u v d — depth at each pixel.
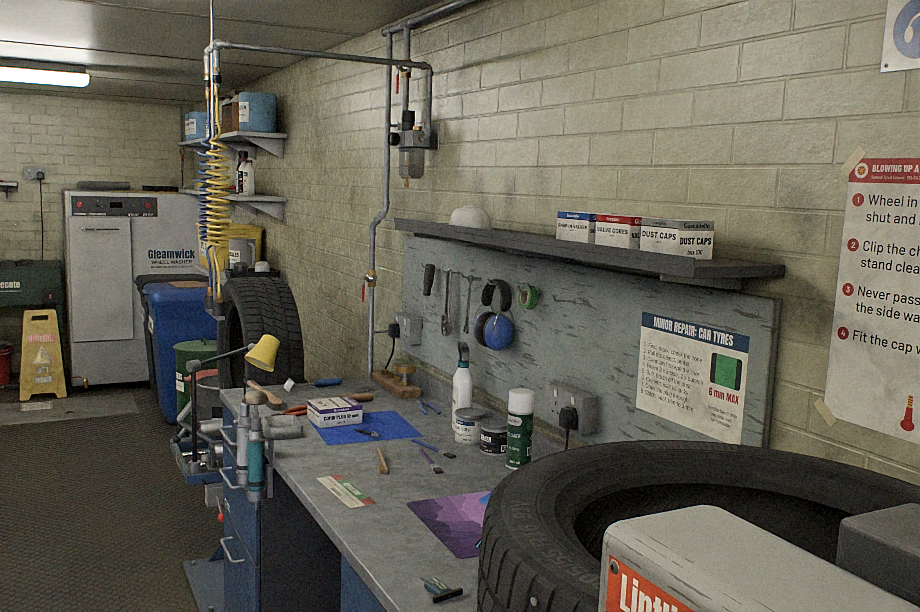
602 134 1.873
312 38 3.346
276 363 2.889
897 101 1.227
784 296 1.428
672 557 0.407
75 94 6.138
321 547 2.427
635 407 1.775
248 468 2.067
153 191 6.153
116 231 5.866
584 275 1.925
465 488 1.902
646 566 0.415
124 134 6.607
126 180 6.664
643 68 1.738
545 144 2.086
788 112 1.406
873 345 1.277
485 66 2.350
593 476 1.097
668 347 1.673
